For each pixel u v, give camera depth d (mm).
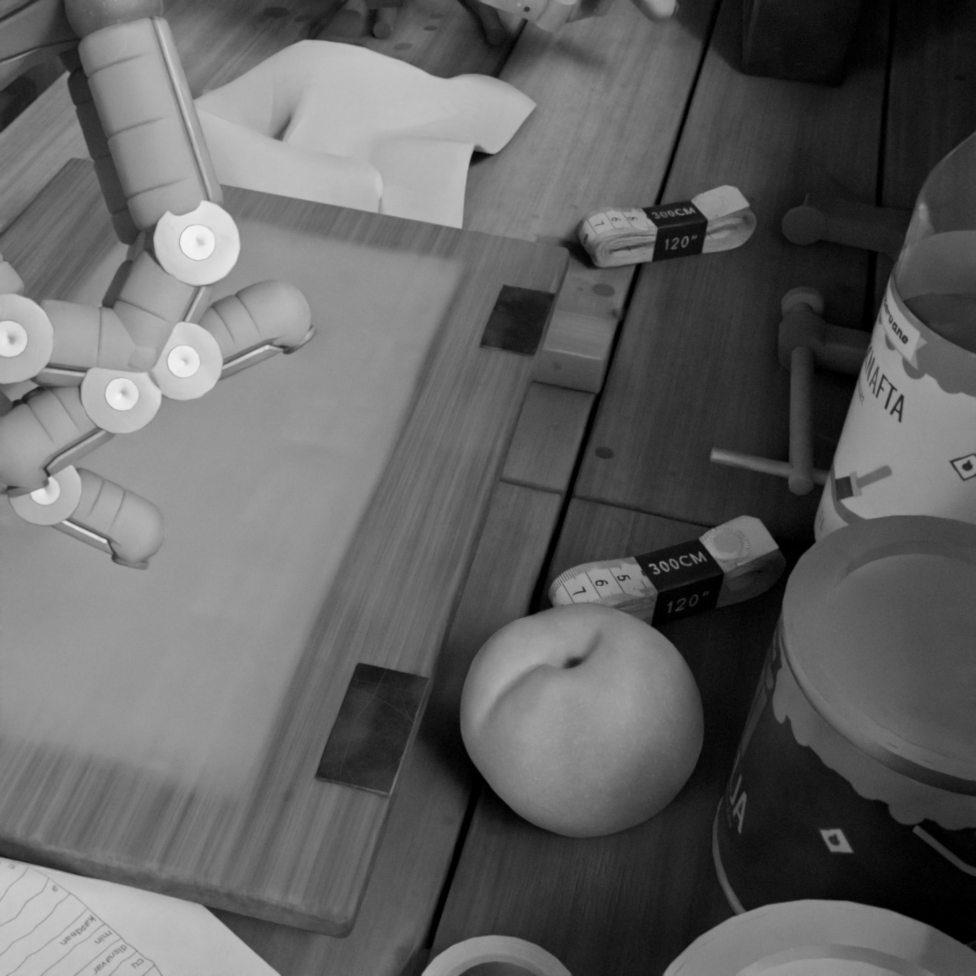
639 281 753
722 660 562
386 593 524
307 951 457
